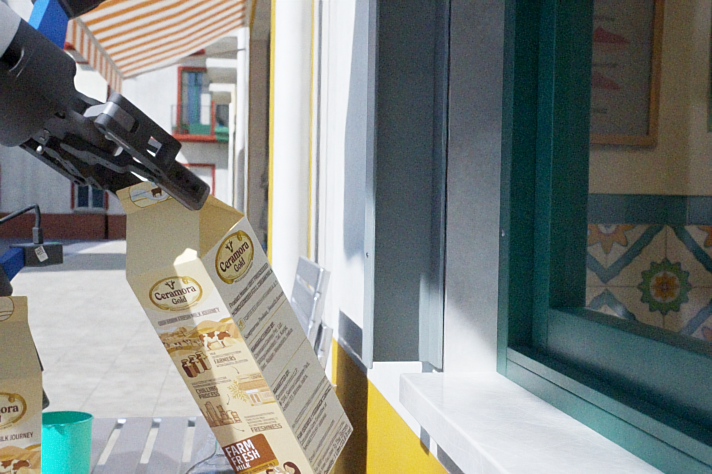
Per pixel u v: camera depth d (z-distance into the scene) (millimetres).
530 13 927
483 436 688
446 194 971
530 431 707
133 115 587
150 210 680
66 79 590
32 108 578
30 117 581
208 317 665
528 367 866
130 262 677
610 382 743
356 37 1661
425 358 1014
